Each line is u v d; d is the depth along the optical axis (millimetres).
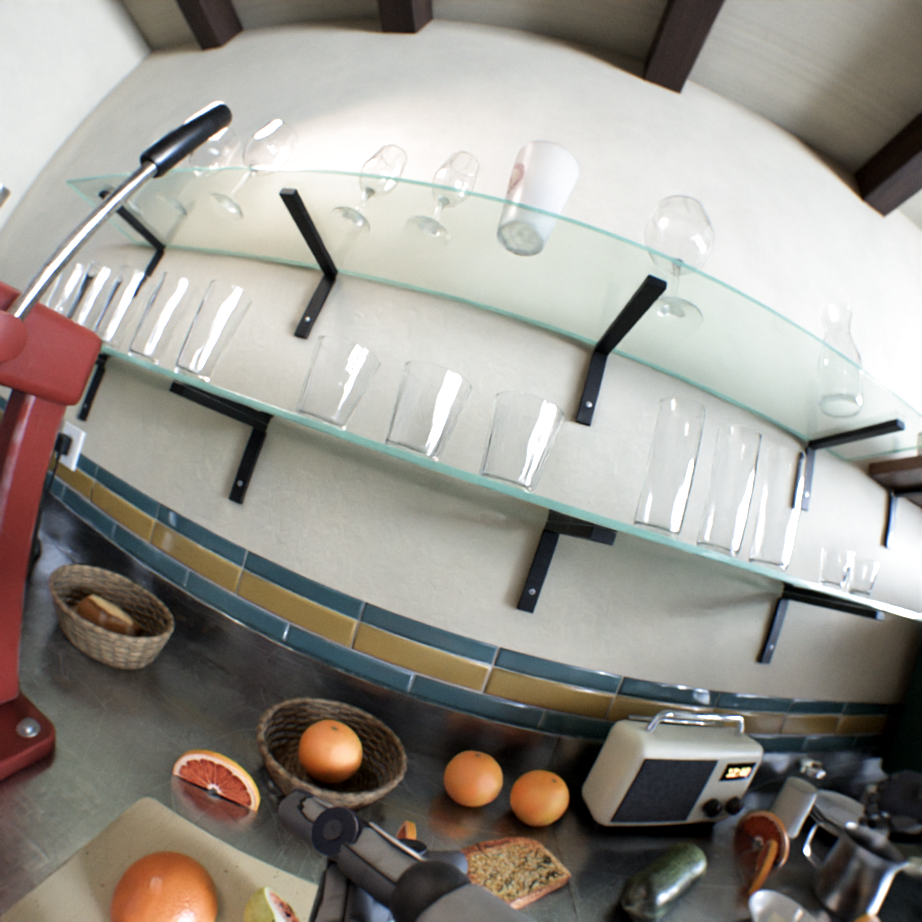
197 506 516
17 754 135
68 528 491
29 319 155
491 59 691
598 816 336
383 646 488
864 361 560
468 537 511
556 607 496
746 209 613
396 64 689
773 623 476
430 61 690
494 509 517
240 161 632
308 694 459
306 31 751
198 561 503
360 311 563
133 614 429
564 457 528
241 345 556
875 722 436
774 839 269
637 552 507
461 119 640
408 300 565
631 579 501
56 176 683
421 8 659
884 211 625
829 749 428
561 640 488
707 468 525
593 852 292
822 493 517
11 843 88
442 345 553
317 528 513
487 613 495
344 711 425
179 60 768
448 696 476
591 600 497
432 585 501
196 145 206
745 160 644
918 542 496
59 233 630
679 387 544
